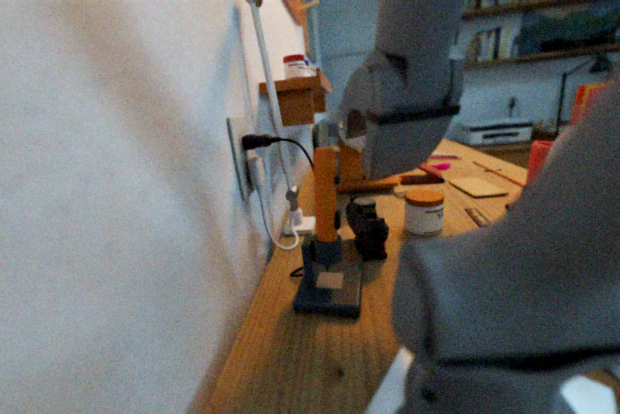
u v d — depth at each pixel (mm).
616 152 74
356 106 274
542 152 519
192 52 279
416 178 743
